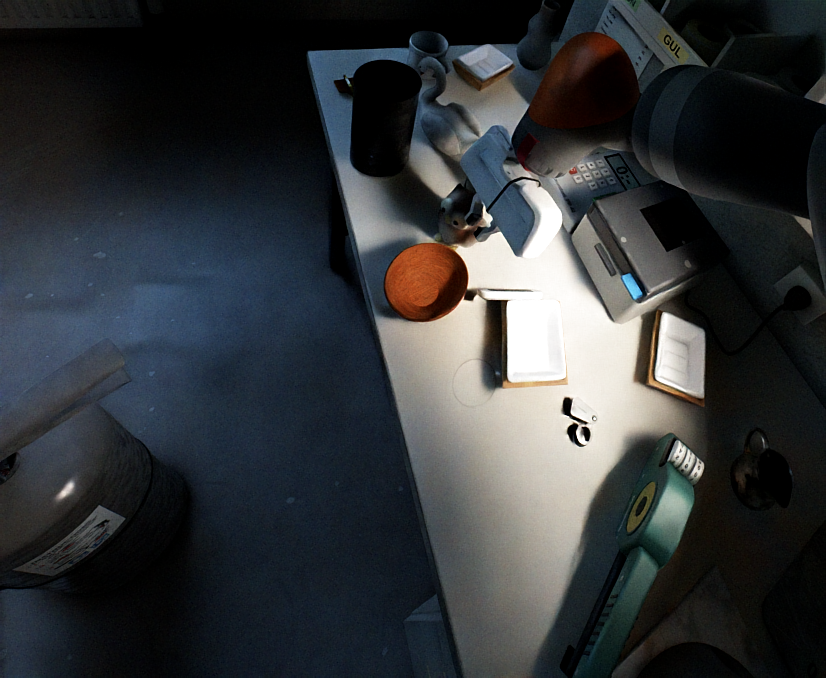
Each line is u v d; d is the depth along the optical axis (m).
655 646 0.528
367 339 1.429
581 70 0.579
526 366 0.678
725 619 0.567
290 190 1.674
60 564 0.714
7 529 0.603
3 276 1.233
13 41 1.697
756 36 0.671
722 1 0.807
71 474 0.653
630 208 0.814
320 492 1.158
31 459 0.643
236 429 1.184
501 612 0.510
